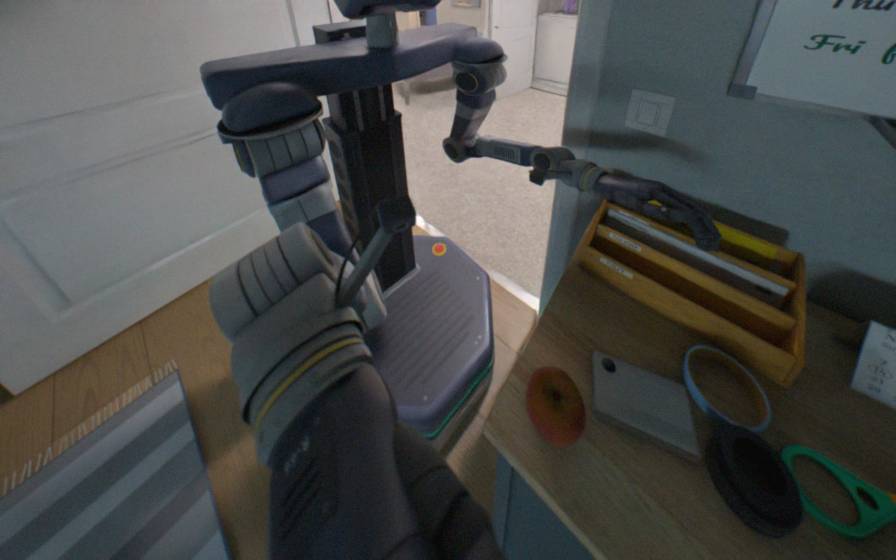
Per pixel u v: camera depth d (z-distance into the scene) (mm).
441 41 636
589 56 621
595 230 571
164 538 640
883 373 391
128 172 927
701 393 387
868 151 429
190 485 705
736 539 298
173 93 973
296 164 427
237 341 186
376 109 735
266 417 151
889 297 460
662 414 374
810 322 479
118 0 831
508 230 1389
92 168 873
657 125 589
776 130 485
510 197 1589
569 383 376
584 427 349
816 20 415
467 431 787
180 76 969
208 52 1011
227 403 842
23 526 655
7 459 748
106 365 925
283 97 406
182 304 1092
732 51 490
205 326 1024
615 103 633
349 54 515
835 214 471
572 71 660
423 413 686
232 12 1036
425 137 2160
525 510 426
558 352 444
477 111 726
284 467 136
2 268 783
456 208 1519
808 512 313
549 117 2434
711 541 297
